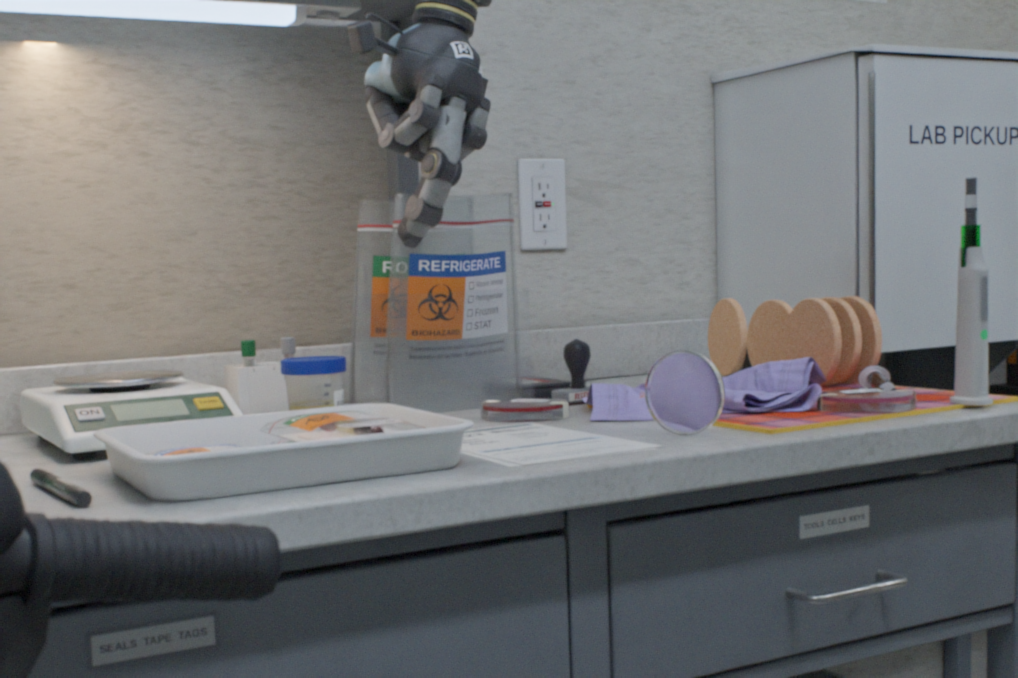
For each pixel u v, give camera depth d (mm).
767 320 1519
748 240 1690
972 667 2072
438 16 1153
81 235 1355
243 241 1439
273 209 1452
